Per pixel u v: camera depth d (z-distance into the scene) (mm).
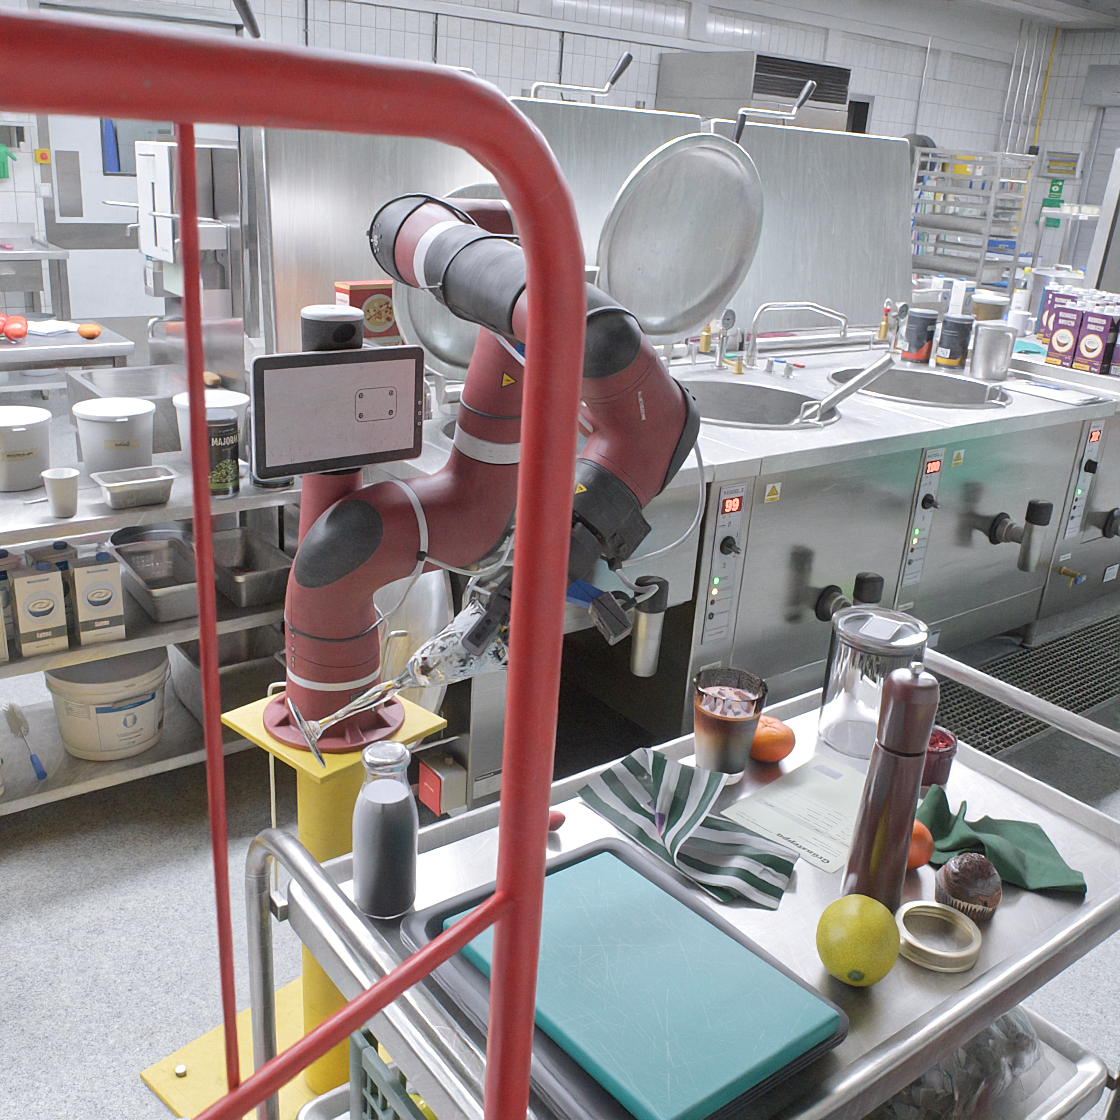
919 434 2936
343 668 1569
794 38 8938
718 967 960
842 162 4175
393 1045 923
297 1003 2067
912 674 1041
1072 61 10962
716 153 3089
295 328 2925
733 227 3299
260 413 1405
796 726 1475
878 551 3020
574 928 1006
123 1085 1874
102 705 2553
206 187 2914
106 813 2610
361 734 1596
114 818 2594
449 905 1037
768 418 3356
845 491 2841
